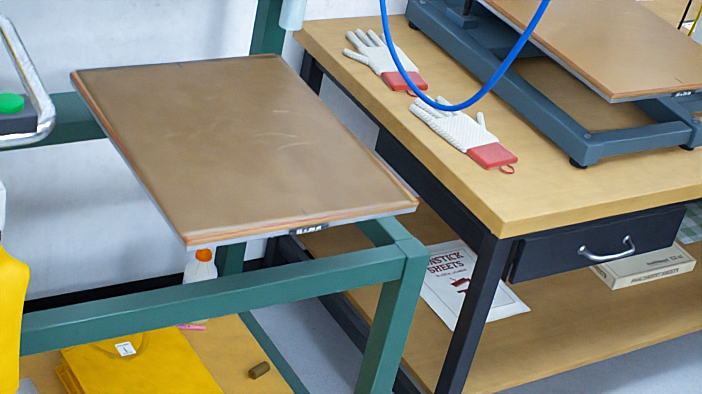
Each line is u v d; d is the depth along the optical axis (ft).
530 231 7.118
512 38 8.697
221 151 6.196
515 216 7.004
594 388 9.676
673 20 10.325
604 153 7.691
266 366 8.132
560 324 9.213
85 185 8.543
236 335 8.447
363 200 6.075
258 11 7.750
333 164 6.312
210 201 5.789
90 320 5.685
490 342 8.849
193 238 5.509
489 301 7.484
